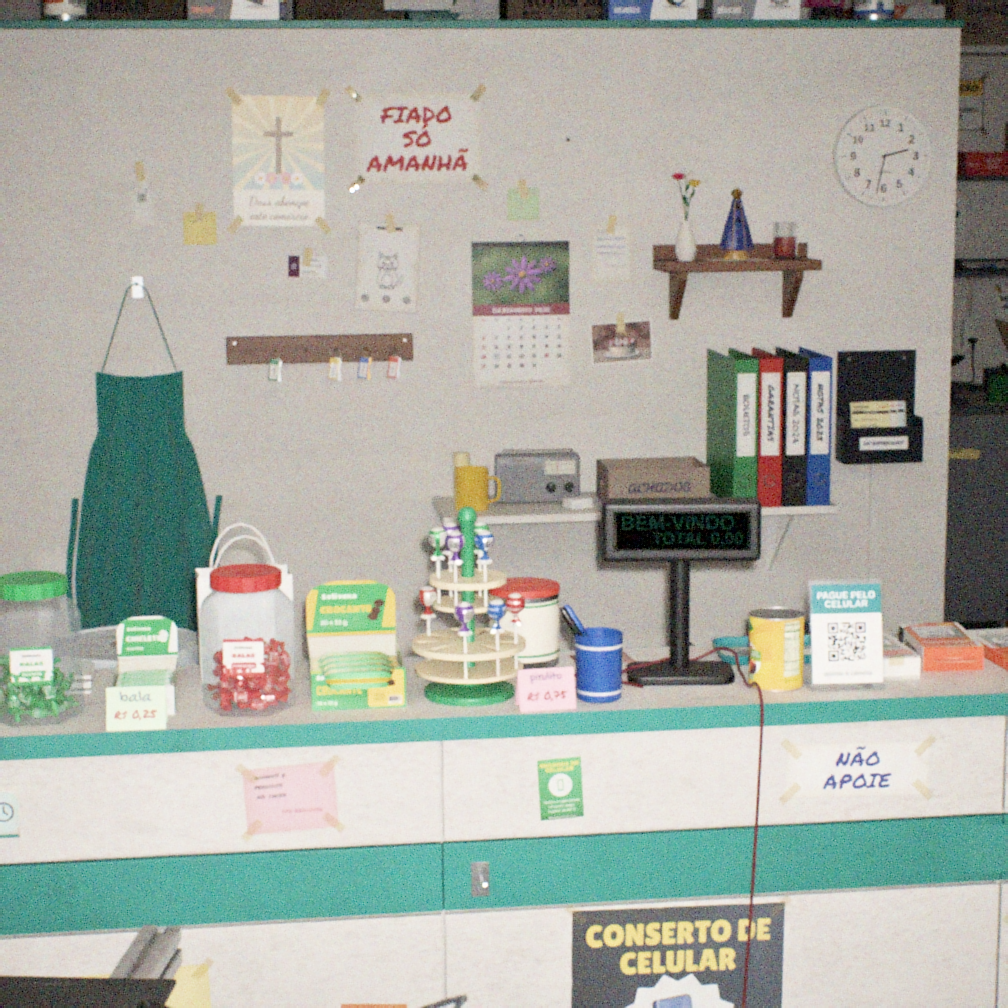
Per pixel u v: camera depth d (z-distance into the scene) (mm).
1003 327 7527
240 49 4570
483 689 2693
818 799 2717
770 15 4709
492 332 4747
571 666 2866
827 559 4959
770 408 4569
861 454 4845
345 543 4798
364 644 2834
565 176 4714
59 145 4556
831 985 2767
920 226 4843
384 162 4654
